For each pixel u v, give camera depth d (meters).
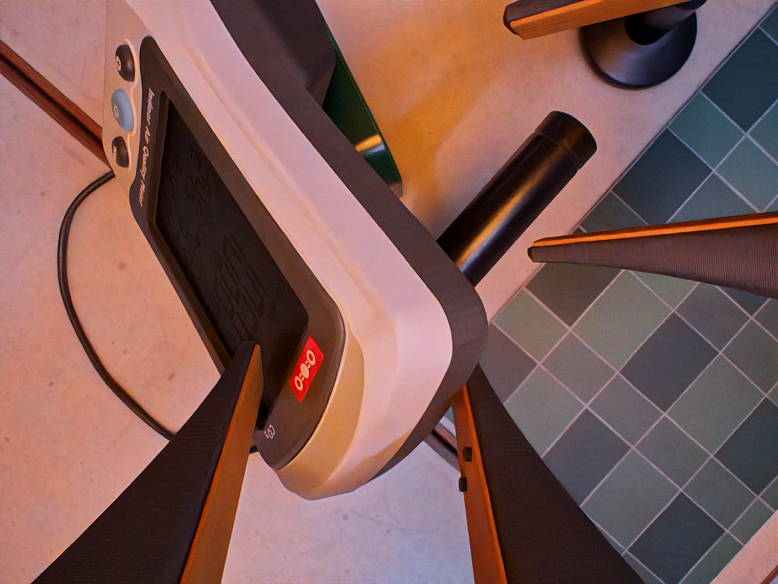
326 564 0.388
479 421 0.132
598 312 0.384
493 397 0.139
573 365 0.385
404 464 0.387
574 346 0.384
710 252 0.126
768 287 0.123
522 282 0.383
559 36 0.377
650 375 0.387
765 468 0.391
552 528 0.108
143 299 0.377
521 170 0.243
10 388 0.378
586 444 0.388
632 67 0.368
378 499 0.387
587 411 0.387
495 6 0.375
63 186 0.373
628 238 0.134
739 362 0.388
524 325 0.383
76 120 0.383
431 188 0.379
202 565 0.106
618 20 0.363
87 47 0.369
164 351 0.379
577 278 0.382
